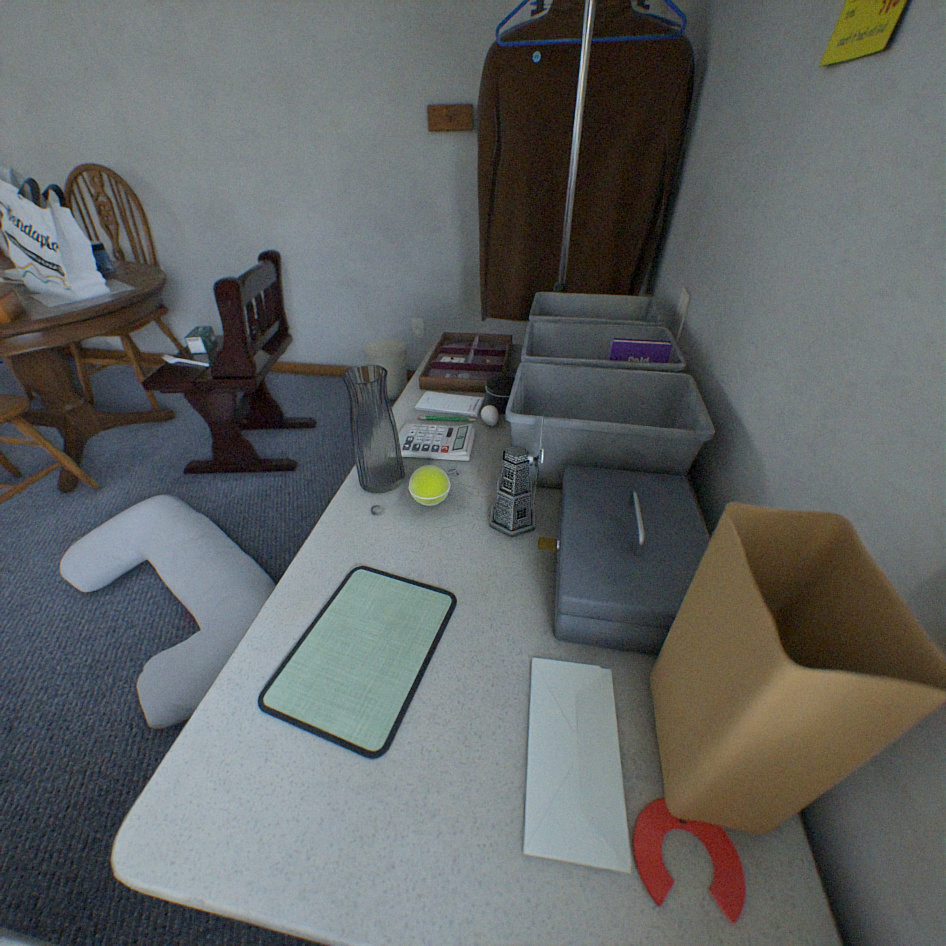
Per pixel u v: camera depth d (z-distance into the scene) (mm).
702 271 910
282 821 402
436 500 706
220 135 2128
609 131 1148
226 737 458
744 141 757
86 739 1147
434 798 414
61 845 977
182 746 452
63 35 2001
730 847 381
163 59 1988
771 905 354
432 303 2432
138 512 1603
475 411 963
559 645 535
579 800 408
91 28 1967
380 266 2363
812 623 356
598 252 1290
